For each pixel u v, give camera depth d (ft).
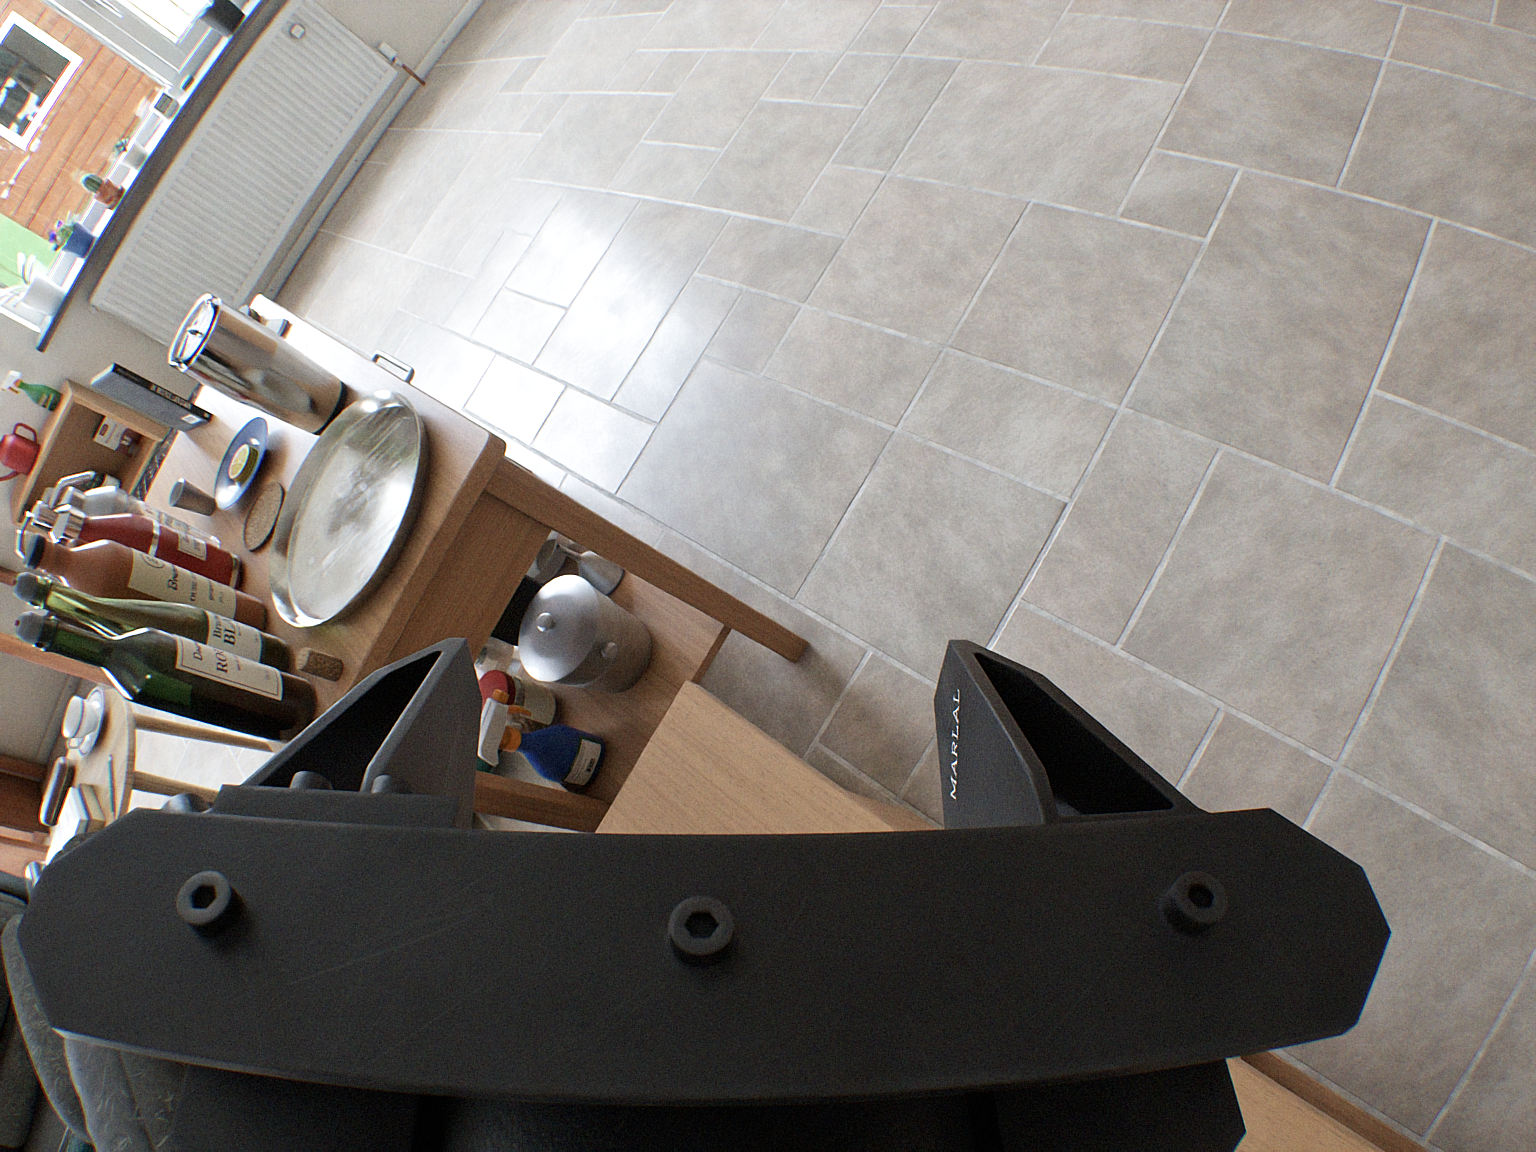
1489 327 3.263
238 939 0.191
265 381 3.114
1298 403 3.684
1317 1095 2.569
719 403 5.555
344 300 9.196
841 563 4.711
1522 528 2.988
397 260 8.795
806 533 4.889
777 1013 0.188
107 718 5.351
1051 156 4.852
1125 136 4.625
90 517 2.979
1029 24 5.297
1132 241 4.399
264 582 3.342
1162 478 3.938
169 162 8.759
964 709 0.419
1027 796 0.329
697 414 5.623
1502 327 3.227
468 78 9.716
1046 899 0.211
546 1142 0.216
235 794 0.235
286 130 9.424
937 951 0.201
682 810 2.269
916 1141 0.229
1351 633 3.283
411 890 0.206
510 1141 0.221
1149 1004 0.189
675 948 0.194
